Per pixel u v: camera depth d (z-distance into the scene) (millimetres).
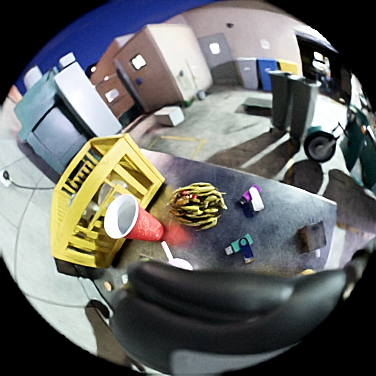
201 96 2782
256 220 199
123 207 214
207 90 3403
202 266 185
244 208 221
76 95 351
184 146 1847
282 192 205
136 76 2642
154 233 217
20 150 234
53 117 417
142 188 278
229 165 1354
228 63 2588
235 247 179
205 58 2753
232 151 1458
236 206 230
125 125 3590
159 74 2376
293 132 1031
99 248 203
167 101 3185
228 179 271
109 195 211
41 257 112
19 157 210
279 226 174
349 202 455
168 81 2503
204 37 1945
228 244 194
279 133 1349
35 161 420
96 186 180
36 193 281
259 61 1663
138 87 3078
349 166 417
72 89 313
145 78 2645
